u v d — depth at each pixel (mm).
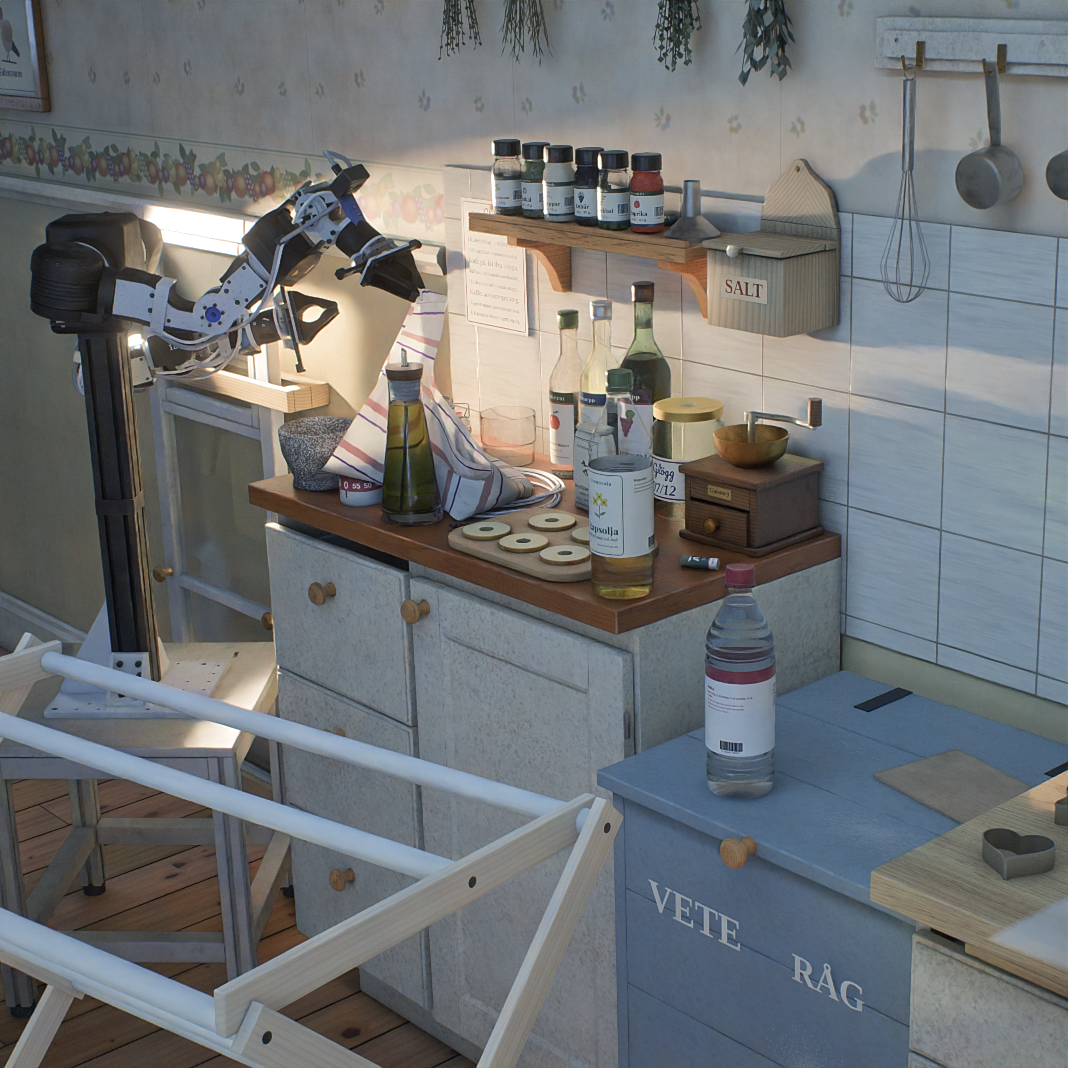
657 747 2332
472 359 3094
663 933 2275
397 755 1526
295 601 2904
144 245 3040
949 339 2374
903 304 2416
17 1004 3109
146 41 3637
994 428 2353
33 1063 1862
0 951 1793
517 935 2674
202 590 3805
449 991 2824
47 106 3967
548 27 2800
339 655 2845
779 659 2547
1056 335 2256
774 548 2512
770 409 2627
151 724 3029
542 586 2420
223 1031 1149
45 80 3952
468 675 2623
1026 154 2241
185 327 2788
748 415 2525
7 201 4215
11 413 4438
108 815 3810
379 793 2847
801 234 2502
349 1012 3095
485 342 3060
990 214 2297
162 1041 3031
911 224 2378
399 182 3147
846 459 2544
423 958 2863
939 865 1811
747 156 2567
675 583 2411
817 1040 2114
